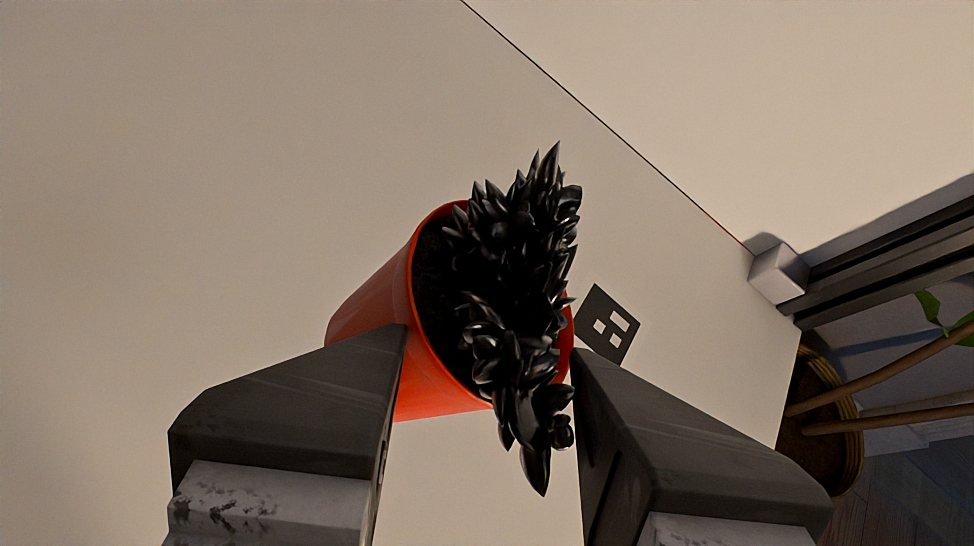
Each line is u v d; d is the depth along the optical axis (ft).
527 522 1.315
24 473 0.966
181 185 1.253
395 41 1.655
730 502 0.269
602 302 1.635
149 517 1.020
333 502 0.247
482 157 1.638
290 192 1.355
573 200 0.485
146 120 1.270
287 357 1.220
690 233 1.899
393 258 0.511
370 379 0.332
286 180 1.361
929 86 1.404
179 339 1.144
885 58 1.407
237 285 1.229
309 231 1.341
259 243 1.281
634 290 1.704
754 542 0.263
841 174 1.662
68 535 0.962
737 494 0.270
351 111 1.507
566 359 0.539
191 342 1.151
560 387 0.405
